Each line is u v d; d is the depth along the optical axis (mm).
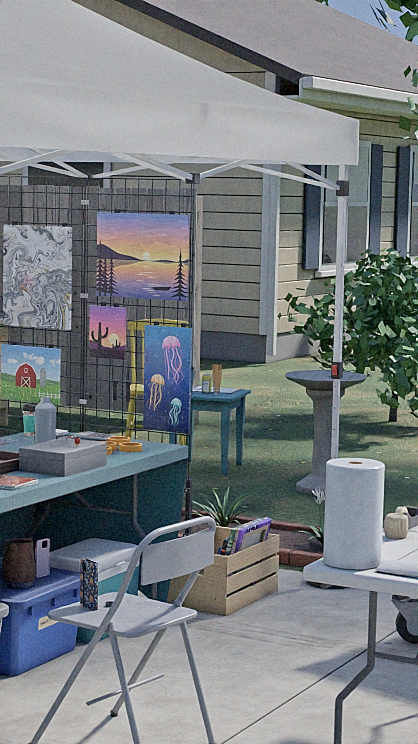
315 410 9170
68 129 4857
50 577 5951
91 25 6308
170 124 5407
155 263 7265
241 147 5883
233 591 6727
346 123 6736
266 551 6820
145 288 7305
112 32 6373
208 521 4843
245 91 6527
